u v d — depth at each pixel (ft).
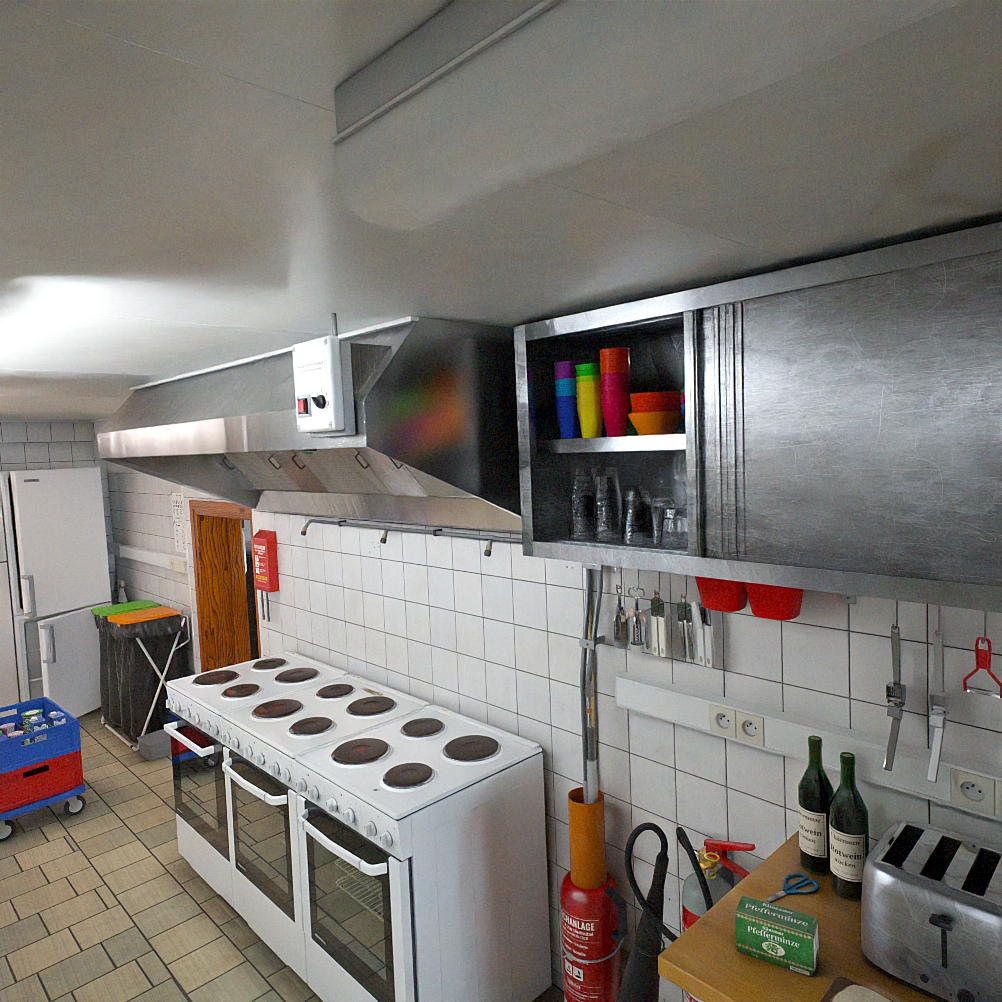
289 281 4.556
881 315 4.158
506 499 6.650
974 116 2.593
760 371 4.697
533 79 1.592
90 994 8.564
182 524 16.333
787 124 2.564
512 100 1.651
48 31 1.854
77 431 19.280
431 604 9.399
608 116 1.595
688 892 6.309
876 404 4.214
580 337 6.776
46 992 8.655
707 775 6.602
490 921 7.481
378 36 1.912
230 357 8.000
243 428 7.123
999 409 3.797
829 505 4.453
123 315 5.465
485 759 7.685
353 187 2.139
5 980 8.891
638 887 6.600
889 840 4.696
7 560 16.963
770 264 4.638
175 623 15.782
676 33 1.367
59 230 3.422
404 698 9.679
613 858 7.506
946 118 2.594
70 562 17.319
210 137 2.475
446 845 7.042
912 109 2.504
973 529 3.923
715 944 4.703
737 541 4.914
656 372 6.605
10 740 11.963
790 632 5.916
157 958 9.080
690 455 5.118
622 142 1.735
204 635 15.368
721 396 4.909
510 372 6.638
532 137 1.708
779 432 4.639
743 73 1.439
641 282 4.998
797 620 5.865
